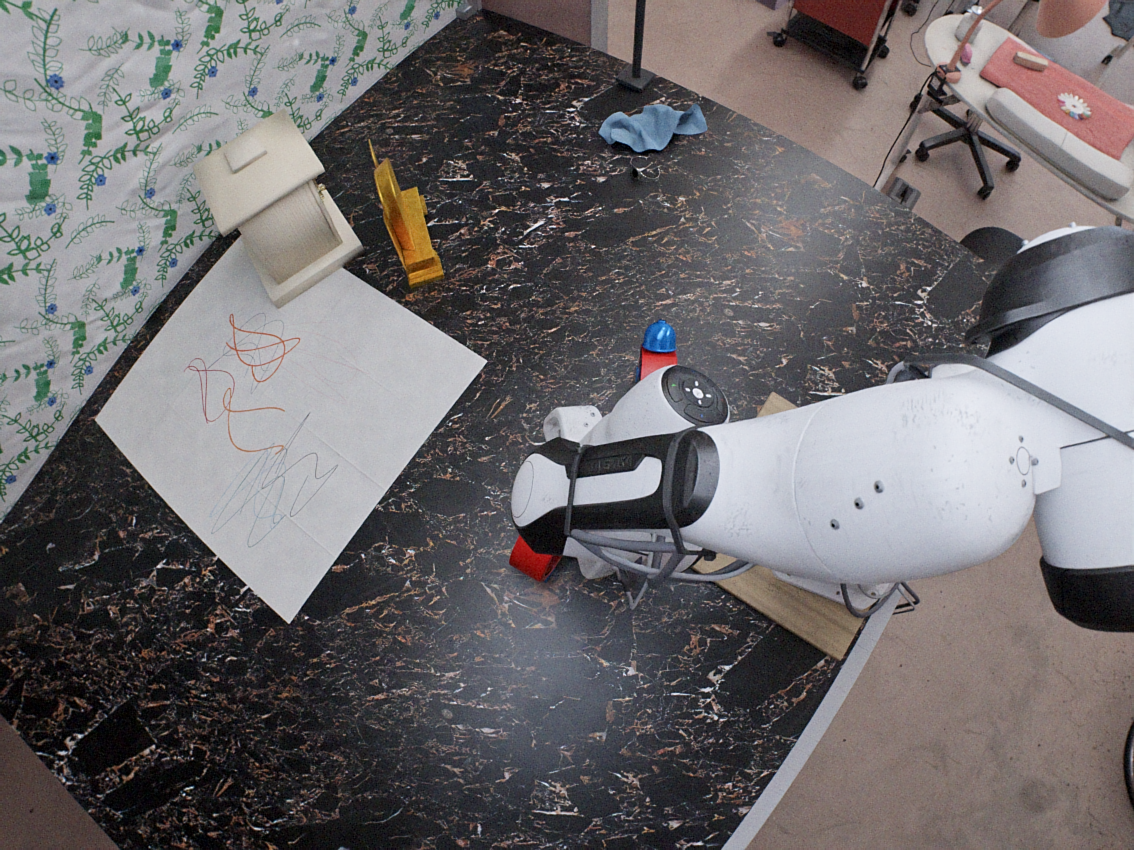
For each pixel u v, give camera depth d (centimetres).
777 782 81.0
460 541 93.0
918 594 165.7
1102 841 139.1
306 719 84.2
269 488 95.7
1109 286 24.0
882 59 237.2
